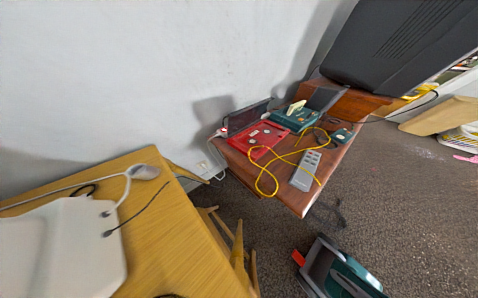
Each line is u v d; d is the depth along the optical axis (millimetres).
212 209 606
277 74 505
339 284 418
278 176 298
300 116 445
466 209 802
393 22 323
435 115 1264
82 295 104
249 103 530
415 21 295
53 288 96
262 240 649
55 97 176
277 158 345
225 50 287
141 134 307
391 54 350
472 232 702
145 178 233
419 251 630
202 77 300
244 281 193
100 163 293
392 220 740
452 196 871
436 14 271
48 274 99
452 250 636
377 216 756
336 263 487
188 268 152
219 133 402
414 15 293
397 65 352
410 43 316
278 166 322
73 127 213
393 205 811
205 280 144
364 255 612
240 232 444
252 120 396
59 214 133
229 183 907
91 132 235
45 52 146
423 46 304
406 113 1589
